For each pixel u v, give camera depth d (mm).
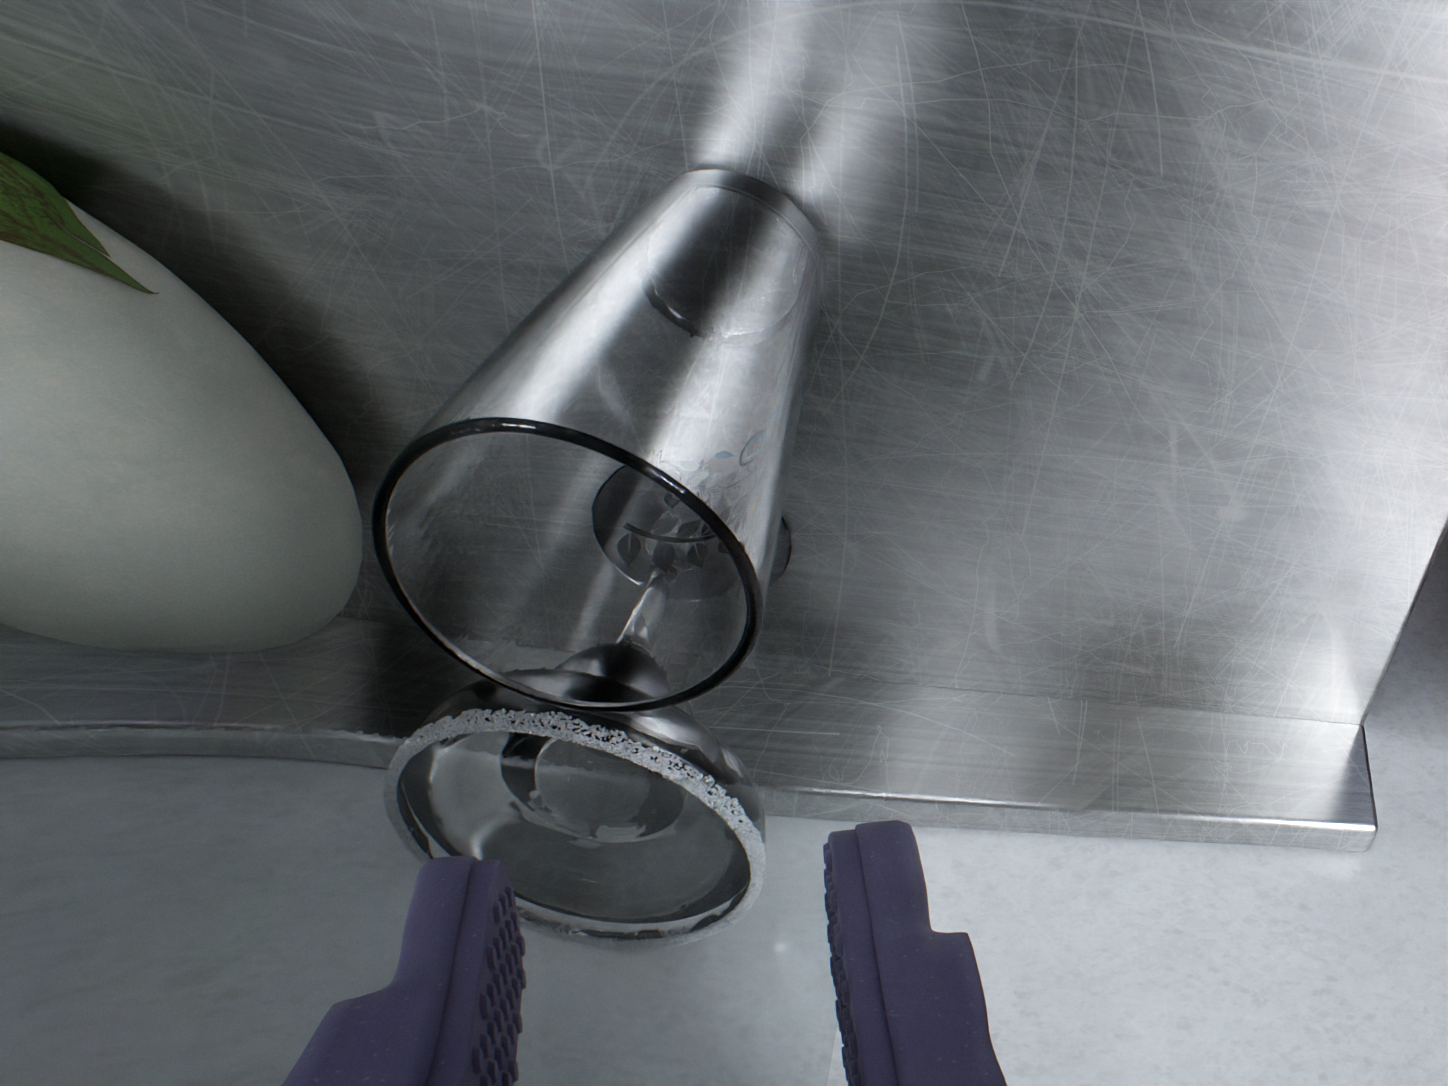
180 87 306
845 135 342
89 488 315
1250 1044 453
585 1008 387
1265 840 512
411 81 306
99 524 318
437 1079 107
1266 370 415
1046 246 374
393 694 420
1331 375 419
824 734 472
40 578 322
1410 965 498
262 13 295
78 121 313
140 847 379
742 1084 388
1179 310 395
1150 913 481
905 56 329
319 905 377
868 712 486
